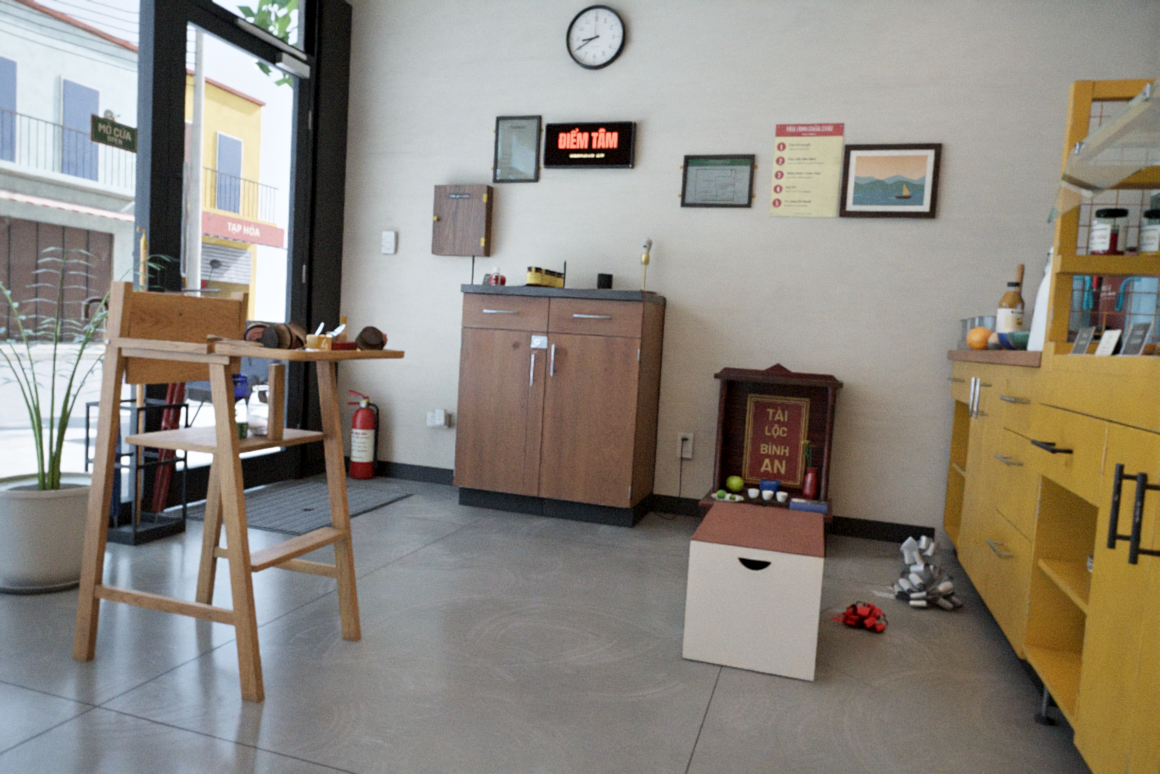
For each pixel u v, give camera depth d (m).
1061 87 3.268
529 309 3.537
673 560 3.043
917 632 2.417
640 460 3.565
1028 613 1.898
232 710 1.689
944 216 3.425
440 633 2.181
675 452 3.834
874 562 3.191
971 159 3.382
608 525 3.540
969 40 3.363
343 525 2.083
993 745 1.739
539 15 3.940
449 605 2.404
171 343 1.717
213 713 1.672
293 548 1.884
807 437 3.625
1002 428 2.365
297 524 3.209
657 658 2.101
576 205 3.928
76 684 1.762
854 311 3.555
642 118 3.807
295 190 3.934
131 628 2.087
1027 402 2.077
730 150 3.688
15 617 2.113
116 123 2.943
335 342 1.883
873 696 1.950
